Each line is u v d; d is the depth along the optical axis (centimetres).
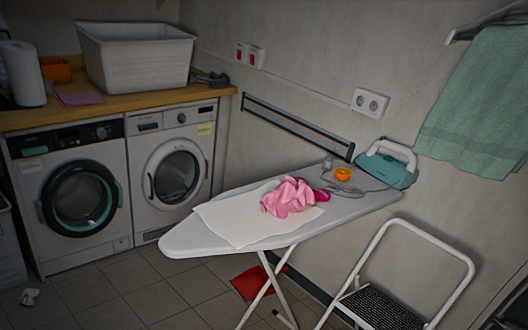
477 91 103.4
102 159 207.5
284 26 183.9
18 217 207.7
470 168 109.7
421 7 142.3
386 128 163.6
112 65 187.1
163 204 245.4
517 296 163.5
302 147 203.0
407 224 145.7
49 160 191.3
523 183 135.4
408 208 169.8
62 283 232.3
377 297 172.4
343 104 173.1
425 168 157.3
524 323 168.3
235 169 252.9
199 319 219.7
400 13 146.8
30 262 236.8
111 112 189.0
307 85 185.8
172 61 200.6
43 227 212.0
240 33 206.0
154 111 207.4
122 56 186.5
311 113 190.3
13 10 197.2
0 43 166.5
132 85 199.0
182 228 123.7
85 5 210.4
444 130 111.3
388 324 161.2
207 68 236.6
